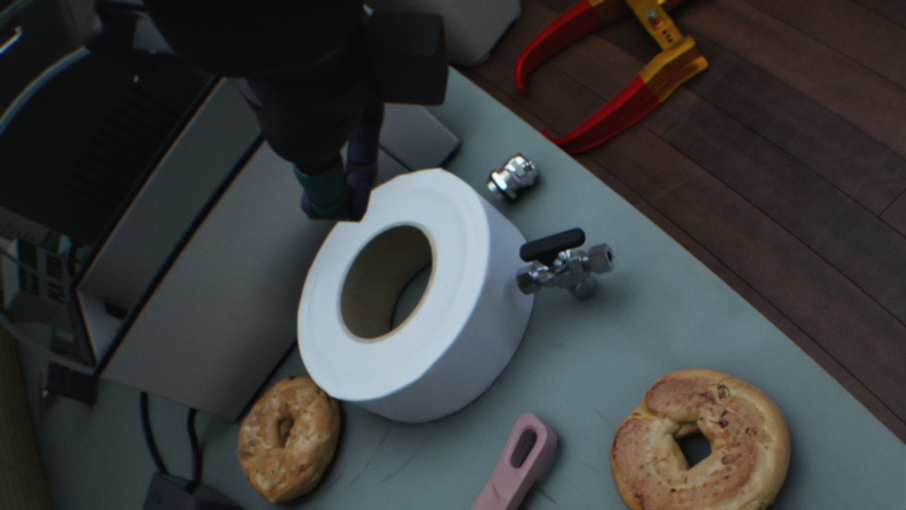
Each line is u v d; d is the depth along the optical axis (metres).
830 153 1.369
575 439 0.436
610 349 0.436
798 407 0.385
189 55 0.148
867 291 1.297
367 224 0.468
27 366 0.791
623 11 1.620
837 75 1.390
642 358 0.427
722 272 1.420
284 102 0.186
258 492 0.510
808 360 0.387
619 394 0.429
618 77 1.615
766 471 0.353
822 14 1.428
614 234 0.450
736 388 0.372
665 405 0.386
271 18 0.145
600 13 1.617
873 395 1.264
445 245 0.433
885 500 0.359
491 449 0.459
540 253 0.400
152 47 0.184
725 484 0.361
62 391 0.655
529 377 0.456
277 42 0.150
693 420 0.381
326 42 0.154
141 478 0.623
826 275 1.334
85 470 0.675
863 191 1.329
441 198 0.442
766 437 0.358
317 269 0.481
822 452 0.376
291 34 0.149
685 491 0.369
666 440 0.384
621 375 0.430
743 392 0.370
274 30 0.147
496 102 0.515
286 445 0.500
